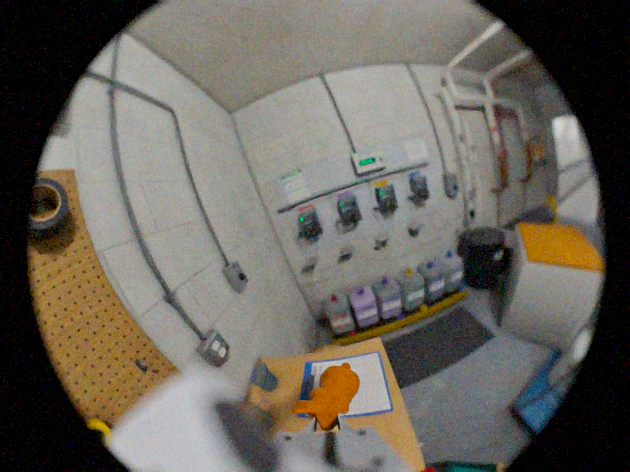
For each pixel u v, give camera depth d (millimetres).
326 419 130
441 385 652
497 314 803
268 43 488
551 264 297
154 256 322
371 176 1275
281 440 63
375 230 1445
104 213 175
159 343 247
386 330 1326
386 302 1289
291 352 958
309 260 1564
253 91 919
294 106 1080
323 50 653
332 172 1280
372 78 933
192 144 566
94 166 131
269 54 585
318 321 1876
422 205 1334
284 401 387
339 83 979
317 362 519
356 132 1153
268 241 1284
